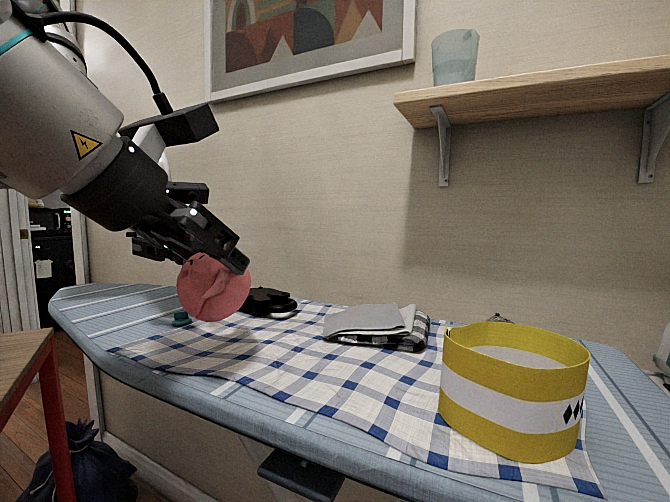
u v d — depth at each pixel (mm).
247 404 291
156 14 909
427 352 404
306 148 716
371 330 427
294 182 740
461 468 216
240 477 936
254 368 357
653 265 457
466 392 243
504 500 193
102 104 222
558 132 497
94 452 947
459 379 248
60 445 764
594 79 357
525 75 385
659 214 448
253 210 806
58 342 2432
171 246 362
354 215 678
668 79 345
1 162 190
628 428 255
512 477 207
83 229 1199
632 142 455
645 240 459
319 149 701
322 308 588
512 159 531
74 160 207
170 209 277
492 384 227
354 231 681
